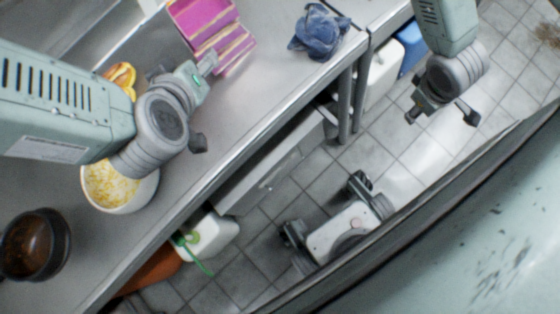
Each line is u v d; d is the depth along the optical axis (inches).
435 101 20.13
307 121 46.70
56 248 16.99
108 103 9.03
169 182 22.73
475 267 2.28
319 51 24.22
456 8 13.66
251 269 51.87
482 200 3.24
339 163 57.16
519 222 2.38
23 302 19.55
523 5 68.01
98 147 8.57
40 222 18.83
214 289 50.65
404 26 49.94
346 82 32.53
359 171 53.07
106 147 8.87
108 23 28.77
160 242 22.34
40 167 22.88
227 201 43.42
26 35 23.88
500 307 2.07
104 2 28.14
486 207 2.87
